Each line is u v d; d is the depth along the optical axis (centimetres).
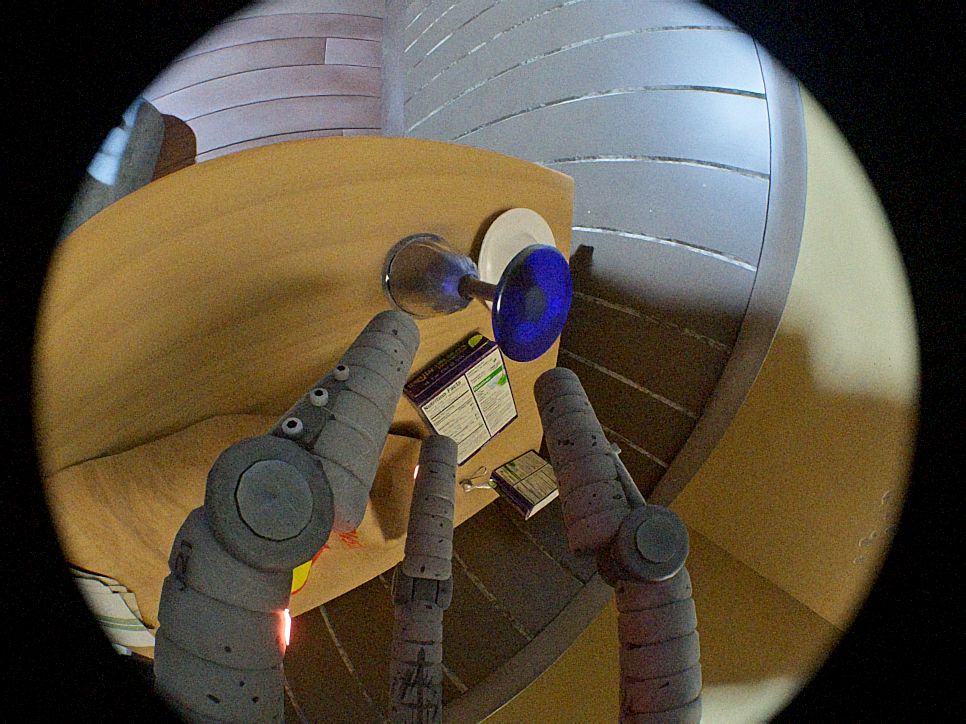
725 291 17.8
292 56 20.1
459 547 31.0
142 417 6.1
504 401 20.7
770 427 17.4
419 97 35.7
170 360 6.8
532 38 14.5
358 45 27.6
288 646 16.2
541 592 25.2
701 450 25.2
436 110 35.0
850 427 7.9
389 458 17.1
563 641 19.5
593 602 22.9
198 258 6.3
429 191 12.1
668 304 23.8
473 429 19.8
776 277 12.4
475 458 27.5
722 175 12.4
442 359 17.8
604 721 10.2
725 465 23.4
